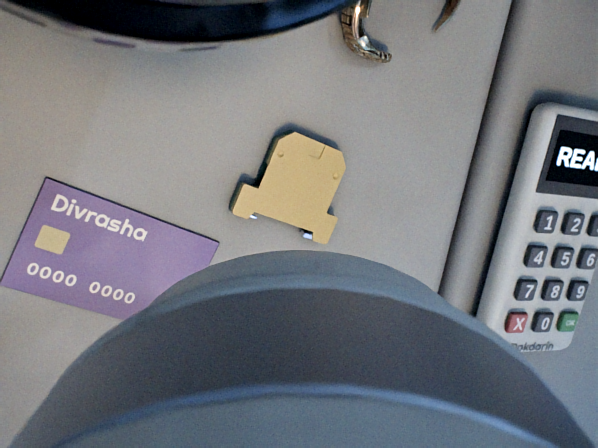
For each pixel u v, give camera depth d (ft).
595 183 1.083
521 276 1.089
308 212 0.919
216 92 0.832
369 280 0.207
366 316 0.177
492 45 0.984
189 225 0.878
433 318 0.190
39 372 0.860
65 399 0.171
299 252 0.359
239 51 0.826
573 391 1.367
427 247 1.066
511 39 1.017
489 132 1.059
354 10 0.812
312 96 0.889
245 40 0.216
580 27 1.043
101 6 0.188
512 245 1.067
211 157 0.859
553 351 1.293
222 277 0.328
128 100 0.790
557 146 1.019
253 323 0.170
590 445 0.167
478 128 1.035
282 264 0.332
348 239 0.995
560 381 1.336
